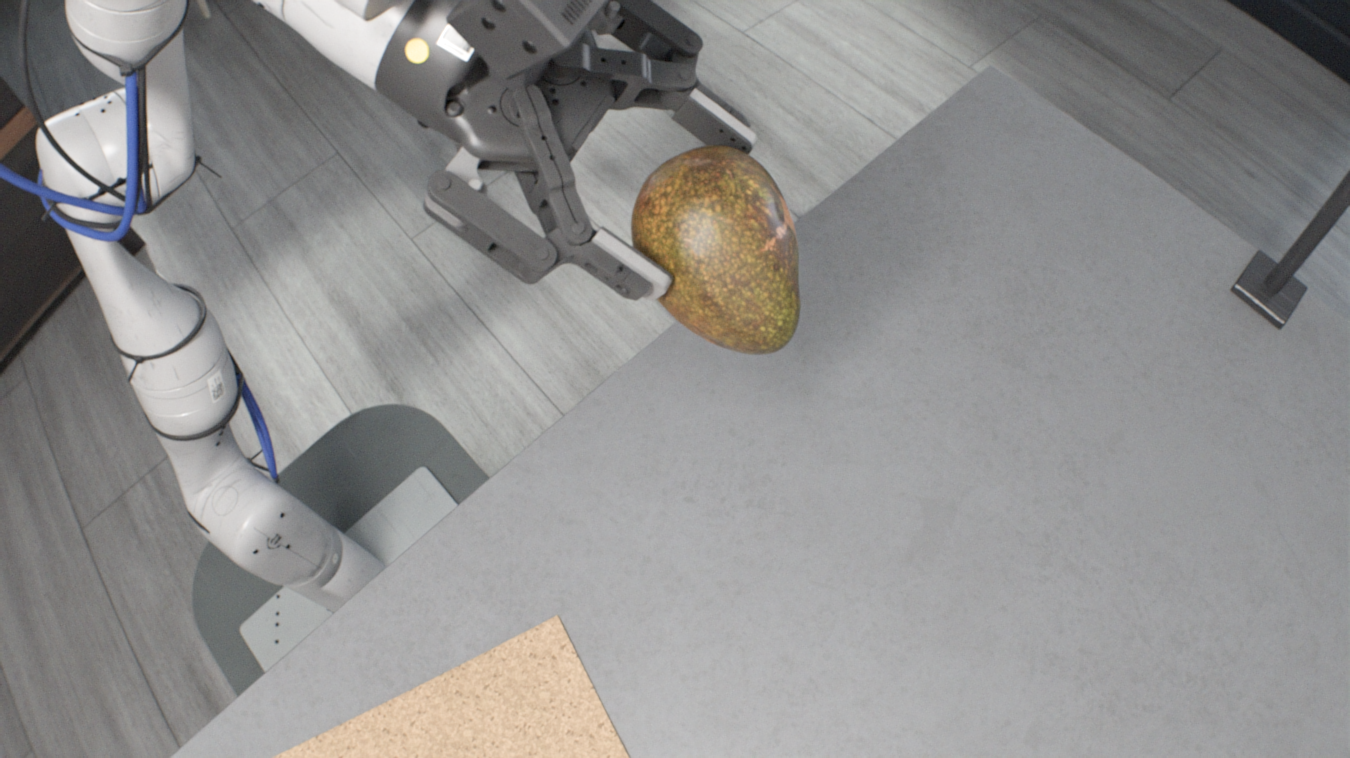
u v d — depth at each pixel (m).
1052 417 0.669
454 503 1.131
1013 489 0.644
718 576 0.630
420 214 1.770
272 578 0.854
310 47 2.084
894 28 1.942
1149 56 1.868
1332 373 0.665
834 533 0.639
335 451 1.190
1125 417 0.663
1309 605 0.576
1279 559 0.596
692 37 0.374
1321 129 1.741
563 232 0.341
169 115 0.500
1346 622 0.566
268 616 1.070
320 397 1.580
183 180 0.566
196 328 0.641
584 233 0.343
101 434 1.580
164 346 0.620
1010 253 0.744
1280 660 0.560
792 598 0.618
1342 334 0.682
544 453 0.686
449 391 1.566
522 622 0.623
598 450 0.684
